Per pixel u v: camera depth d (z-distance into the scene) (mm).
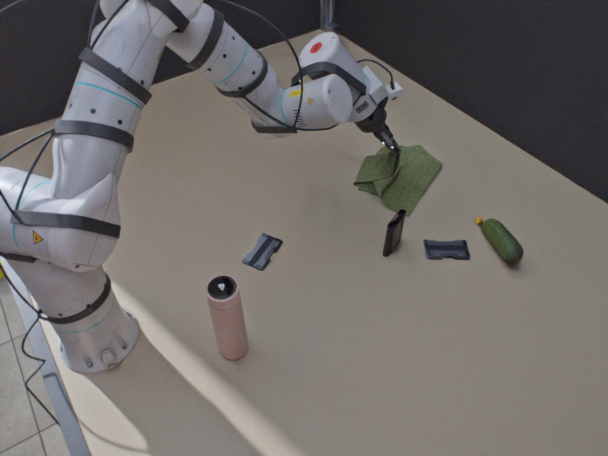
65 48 1482
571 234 1232
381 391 967
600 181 1293
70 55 1502
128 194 1350
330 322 1072
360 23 1816
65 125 734
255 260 1181
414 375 988
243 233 1249
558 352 1018
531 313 1081
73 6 1426
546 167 1401
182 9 784
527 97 1369
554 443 897
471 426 920
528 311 1084
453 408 943
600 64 1170
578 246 1206
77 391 975
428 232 1243
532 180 1365
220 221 1277
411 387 972
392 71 1753
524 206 1299
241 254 1203
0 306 1975
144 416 940
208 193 1348
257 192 1348
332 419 932
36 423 1660
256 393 968
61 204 718
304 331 1058
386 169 1336
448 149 1460
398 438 907
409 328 1060
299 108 1023
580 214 1277
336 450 894
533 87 1341
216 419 935
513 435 908
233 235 1245
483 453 887
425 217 1277
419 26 1587
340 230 1251
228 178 1388
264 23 1816
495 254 1192
